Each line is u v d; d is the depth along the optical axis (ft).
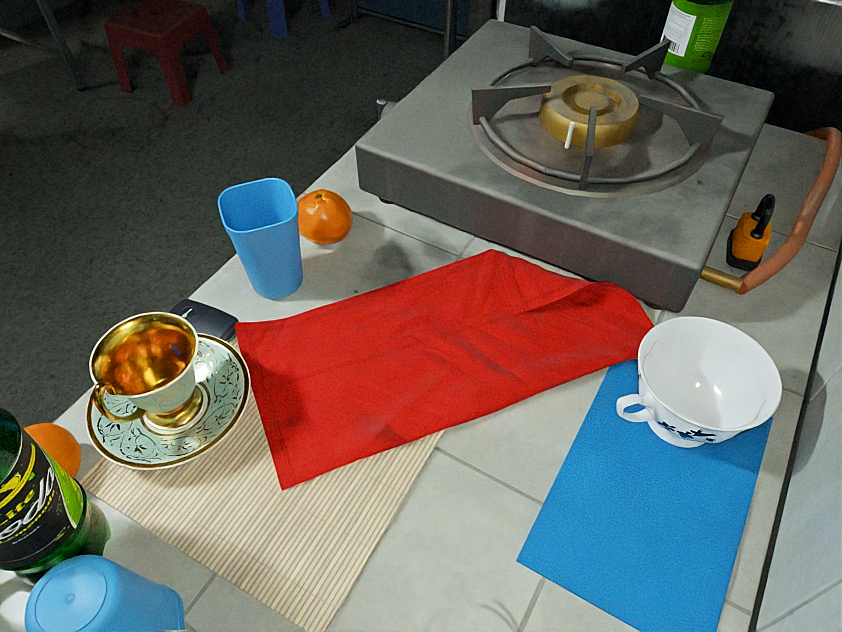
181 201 6.296
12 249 5.877
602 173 1.956
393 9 8.179
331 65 7.941
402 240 2.152
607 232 1.803
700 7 2.207
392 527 1.520
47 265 5.742
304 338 1.877
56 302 5.457
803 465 1.520
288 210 1.901
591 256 1.879
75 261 5.772
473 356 1.827
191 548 1.478
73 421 1.713
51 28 6.995
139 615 1.186
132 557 1.480
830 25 2.490
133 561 1.474
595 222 1.827
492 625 1.380
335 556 1.464
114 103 7.425
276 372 1.788
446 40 3.567
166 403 1.538
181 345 1.599
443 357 1.826
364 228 2.191
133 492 1.567
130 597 1.164
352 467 1.606
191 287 5.559
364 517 1.522
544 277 1.976
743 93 2.253
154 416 1.647
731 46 2.725
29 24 8.685
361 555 1.465
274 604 1.398
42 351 5.123
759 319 1.923
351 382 1.761
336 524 1.512
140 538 1.508
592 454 1.628
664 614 1.383
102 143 6.923
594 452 1.632
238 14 8.751
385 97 7.469
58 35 7.070
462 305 1.956
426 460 1.630
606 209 1.862
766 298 1.977
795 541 1.352
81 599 1.113
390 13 8.243
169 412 1.586
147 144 6.906
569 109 2.057
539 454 1.641
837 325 1.763
